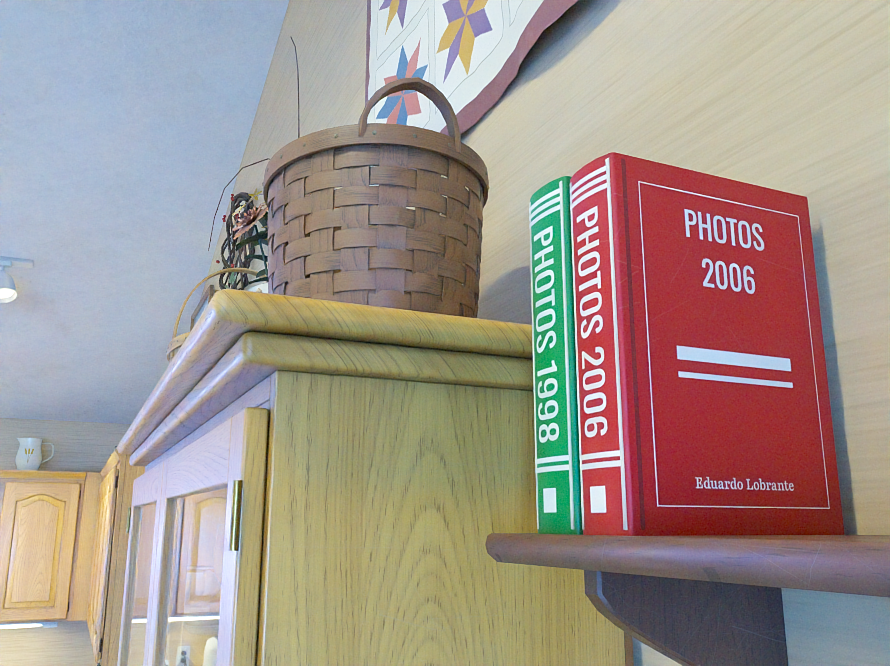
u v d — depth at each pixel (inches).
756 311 20.15
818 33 22.82
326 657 22.63
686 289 19.31
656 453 17.91
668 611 20.31
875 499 19.79
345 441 24.18
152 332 154.31
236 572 22.49
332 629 22.86
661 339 18.66
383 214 28.79
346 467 24.03
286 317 22.65
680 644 20.25
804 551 12.25
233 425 24.94
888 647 19.10
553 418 20.18
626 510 17.38
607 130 32.02
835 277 21.49
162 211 125.30
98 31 96.48
